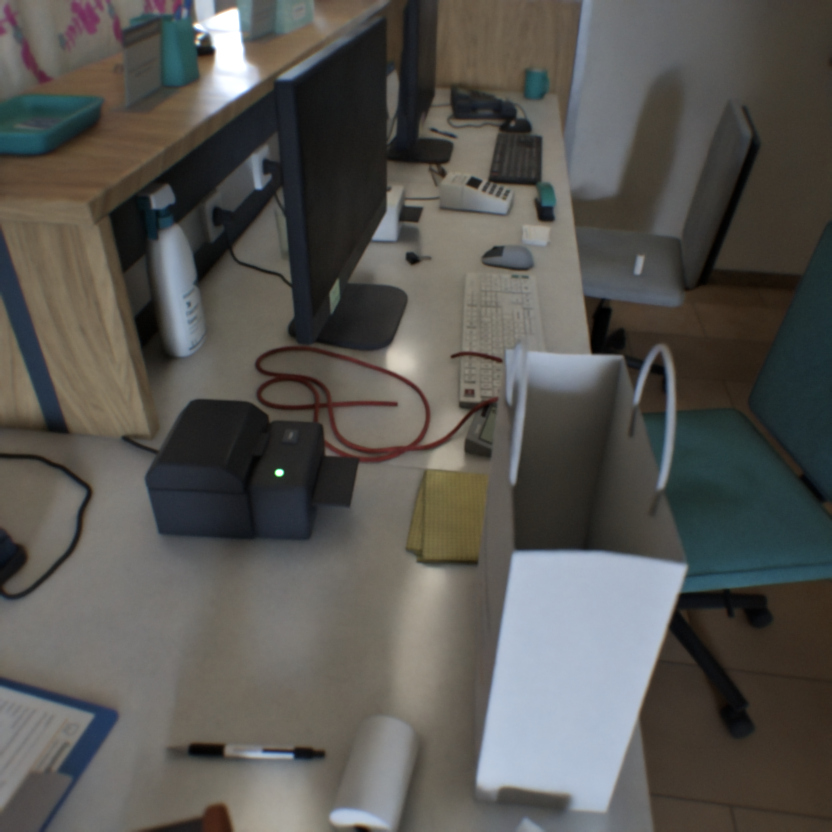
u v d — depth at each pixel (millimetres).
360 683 695
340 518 877
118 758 631
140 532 851
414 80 1749
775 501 1322
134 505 888
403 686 693
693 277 1997
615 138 2851
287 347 1189
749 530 1257
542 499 721
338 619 755
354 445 982
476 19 2672
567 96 2785
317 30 1769
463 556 820
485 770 578
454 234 1614
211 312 1296
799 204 2906
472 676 703
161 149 947
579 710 521
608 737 537
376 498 907
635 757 640
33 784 603
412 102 1779
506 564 464
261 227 1625
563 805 601
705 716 1478
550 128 2364
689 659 1588
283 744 644
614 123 2819
